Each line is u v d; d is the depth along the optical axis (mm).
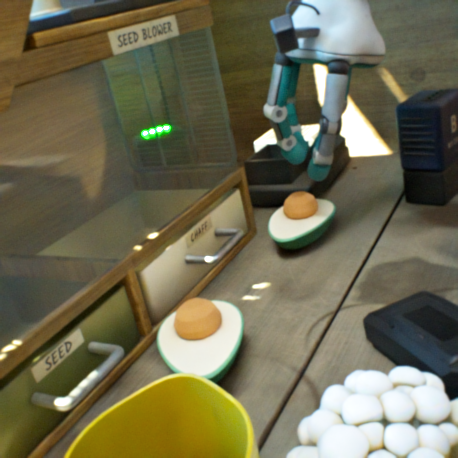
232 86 999
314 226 588
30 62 385
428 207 645
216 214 597
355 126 926
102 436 268
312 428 272
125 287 483
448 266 519
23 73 380
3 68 366
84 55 429
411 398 273
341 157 800
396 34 837
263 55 947
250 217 662
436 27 808
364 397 266
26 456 388
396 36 838
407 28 826
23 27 380
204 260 537
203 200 574
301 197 610
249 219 663
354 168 817
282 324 489
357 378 299
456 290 480
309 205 607
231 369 446
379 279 523
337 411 284
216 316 441
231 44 966
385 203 680
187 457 297
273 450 360
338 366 422
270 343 467
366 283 522
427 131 609
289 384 415
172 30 525
